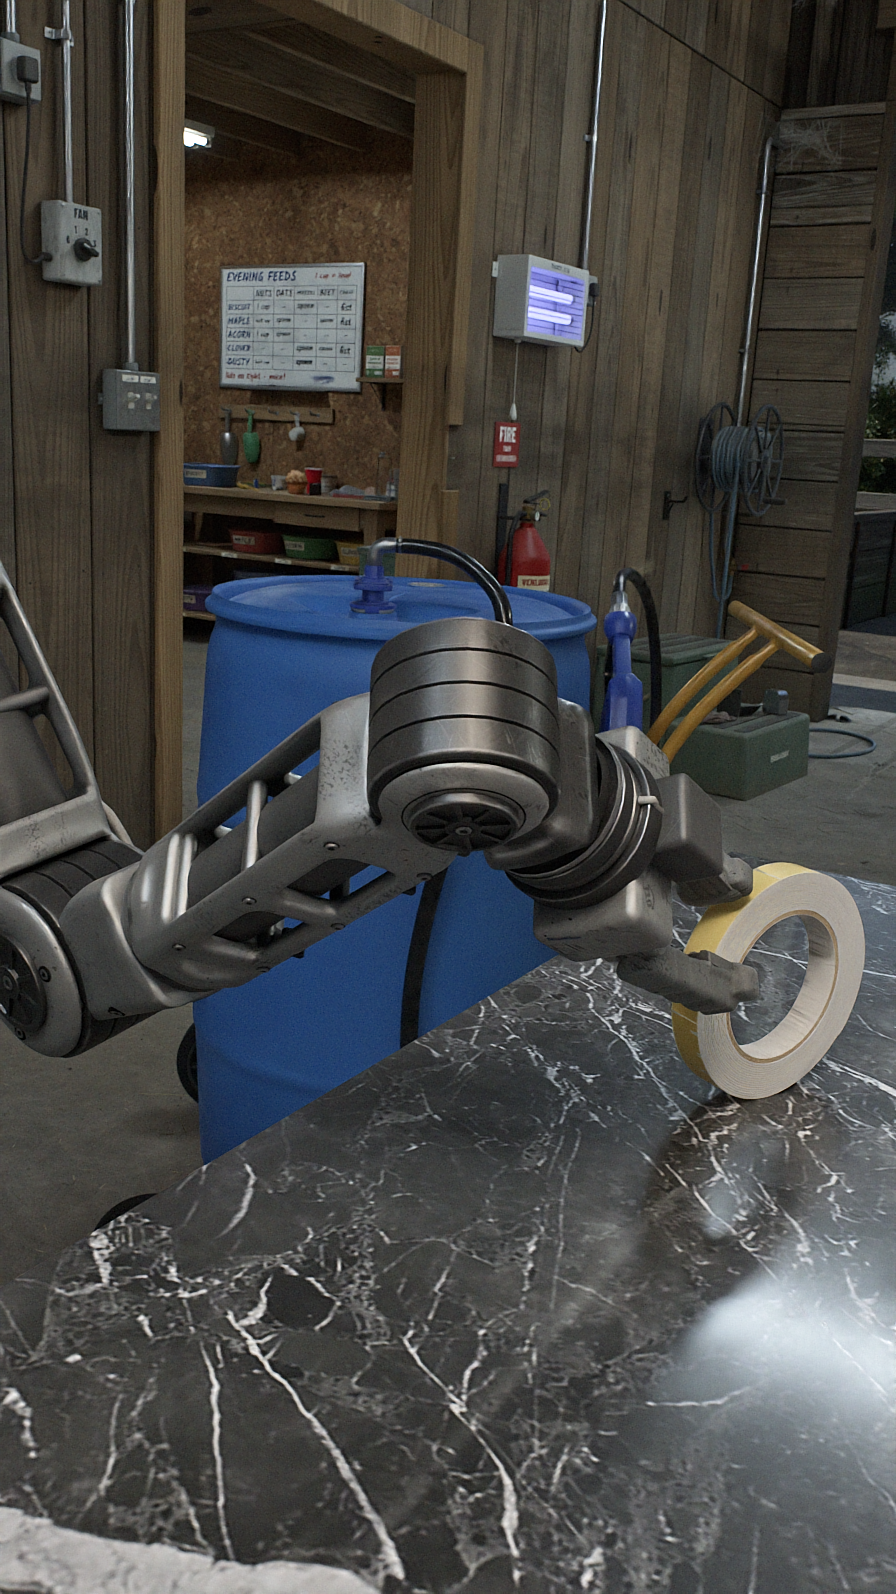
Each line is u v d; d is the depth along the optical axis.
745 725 4.602
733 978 0.616
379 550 1.591
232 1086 1.759
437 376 3.830
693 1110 0.680
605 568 4.886
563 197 4.160
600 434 4.659
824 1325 0.517
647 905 0.526
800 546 5.757
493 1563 0.400
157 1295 0.514
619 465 4.827
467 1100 0.678
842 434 5.575
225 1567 0.394
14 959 0.668
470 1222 0.573
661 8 4.464
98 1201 2.008
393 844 0.495
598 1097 0.688
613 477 4.805
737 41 4.999
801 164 5.460
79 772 0.714
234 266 7.047
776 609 5.866
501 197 3.873
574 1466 0.440
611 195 4.412
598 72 4.153
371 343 6.709
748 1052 0.692
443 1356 0.489
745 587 5.921
